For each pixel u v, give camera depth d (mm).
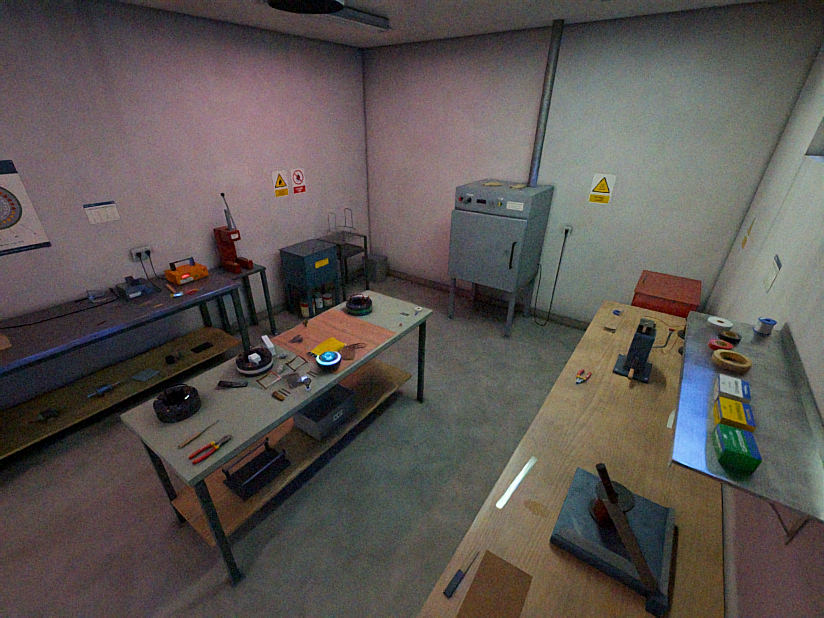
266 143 3964
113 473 2617
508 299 4793
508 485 1520
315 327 2635
